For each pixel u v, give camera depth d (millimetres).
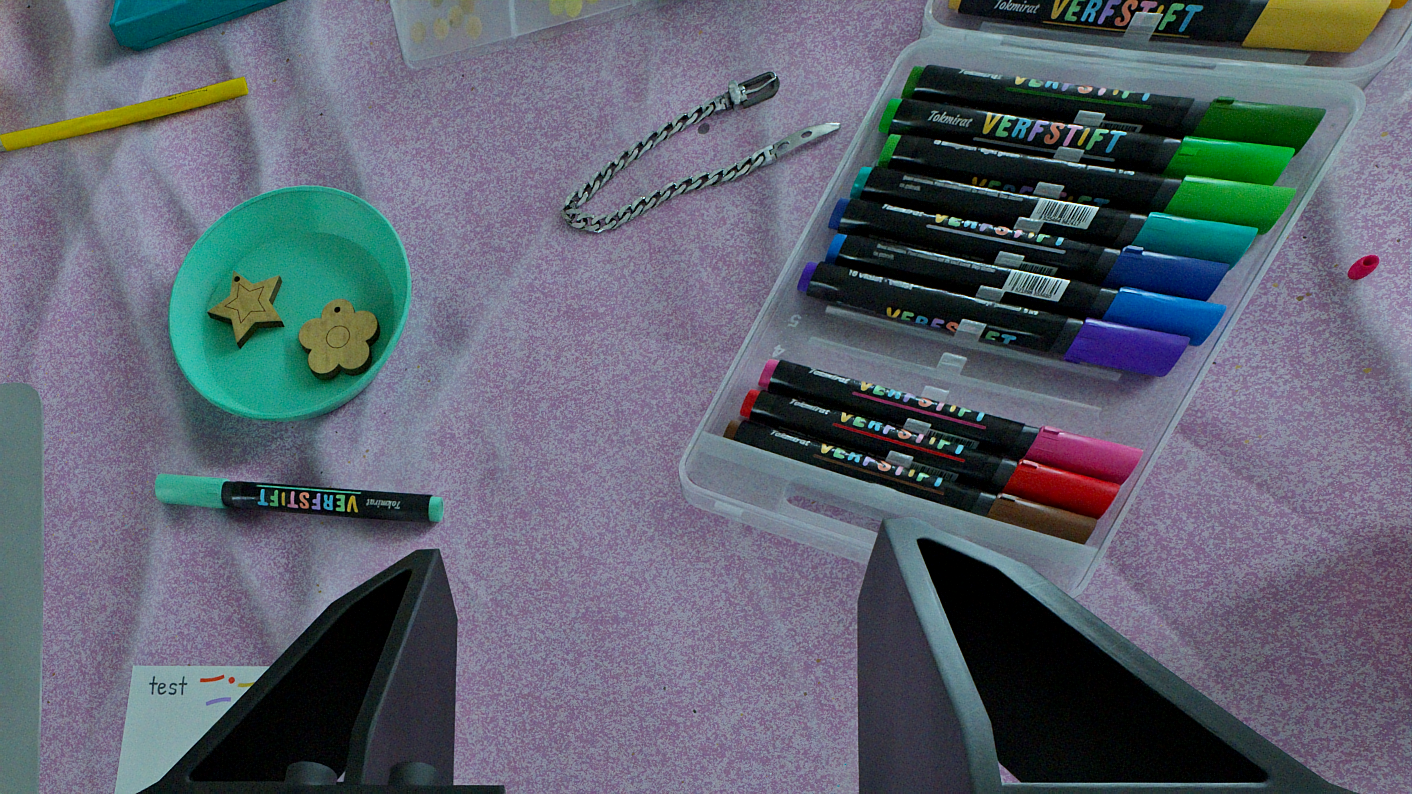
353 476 483
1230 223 421
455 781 437
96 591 496
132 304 531
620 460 458
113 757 473
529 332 482
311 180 527
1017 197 434
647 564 444
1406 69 431
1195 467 409
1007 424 413
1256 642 391
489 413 477
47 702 487
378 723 98
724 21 498
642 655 434
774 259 466
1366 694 381
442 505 466
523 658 445
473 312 491
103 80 566
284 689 116
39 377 532
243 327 504
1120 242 426
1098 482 401
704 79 494
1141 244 423
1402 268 413
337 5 547
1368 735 378
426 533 469
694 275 472
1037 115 446
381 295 500
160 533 497
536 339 481
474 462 472
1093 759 105
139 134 554
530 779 431
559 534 455
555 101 508
